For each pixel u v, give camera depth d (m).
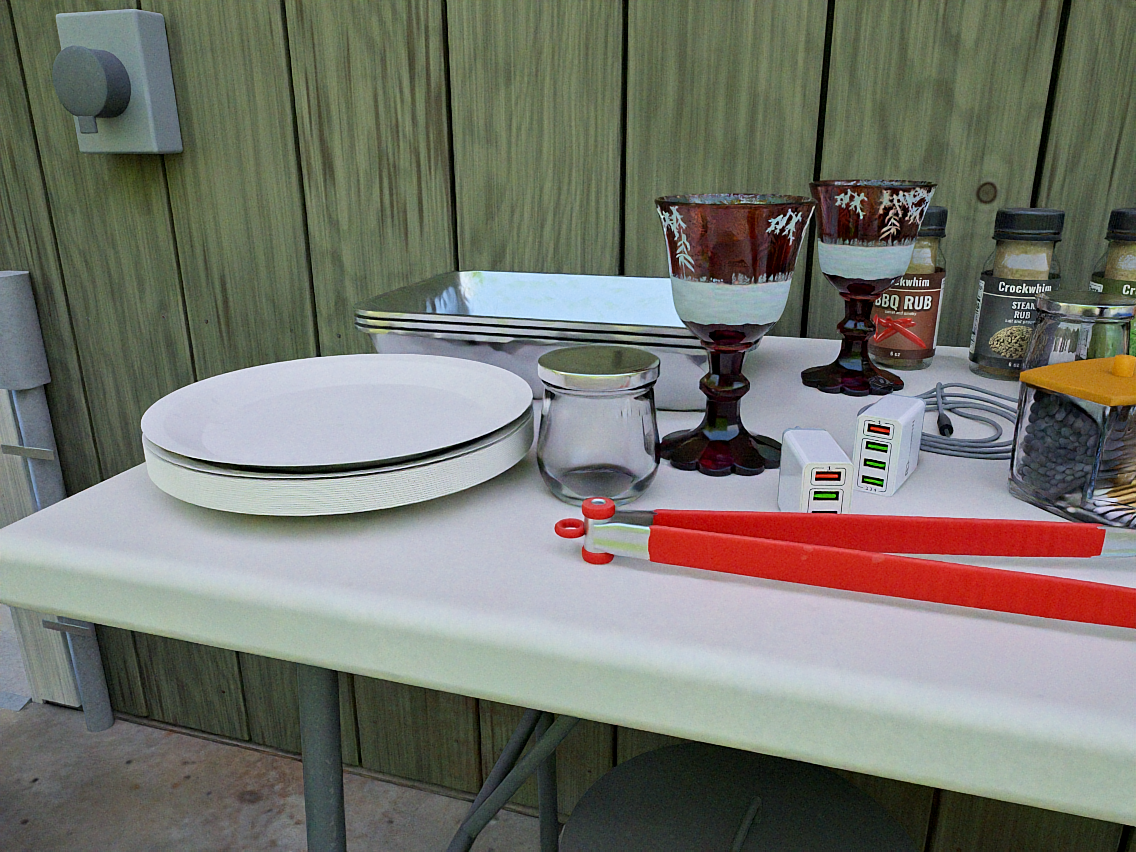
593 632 0.361
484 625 0.372
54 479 1.304
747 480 0.515
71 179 1.159
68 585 0.439
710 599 0.384
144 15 1.009
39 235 1.206
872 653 0.343
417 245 1.035
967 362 0.777
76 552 0.437
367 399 0.585
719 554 0.392
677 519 0.415
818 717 0.332
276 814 1.264
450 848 0.804
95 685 1.419
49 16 1.091
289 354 1.141
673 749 0.847
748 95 0.872
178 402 0.534
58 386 1.284
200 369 1.193
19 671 1.595
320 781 0.554
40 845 1.212
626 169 0.934
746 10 0.849
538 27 0.914
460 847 0.806
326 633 0.396
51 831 1.236
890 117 0.840
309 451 0.489
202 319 1.166
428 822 1.247
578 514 0.471
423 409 0.563
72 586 0.439
